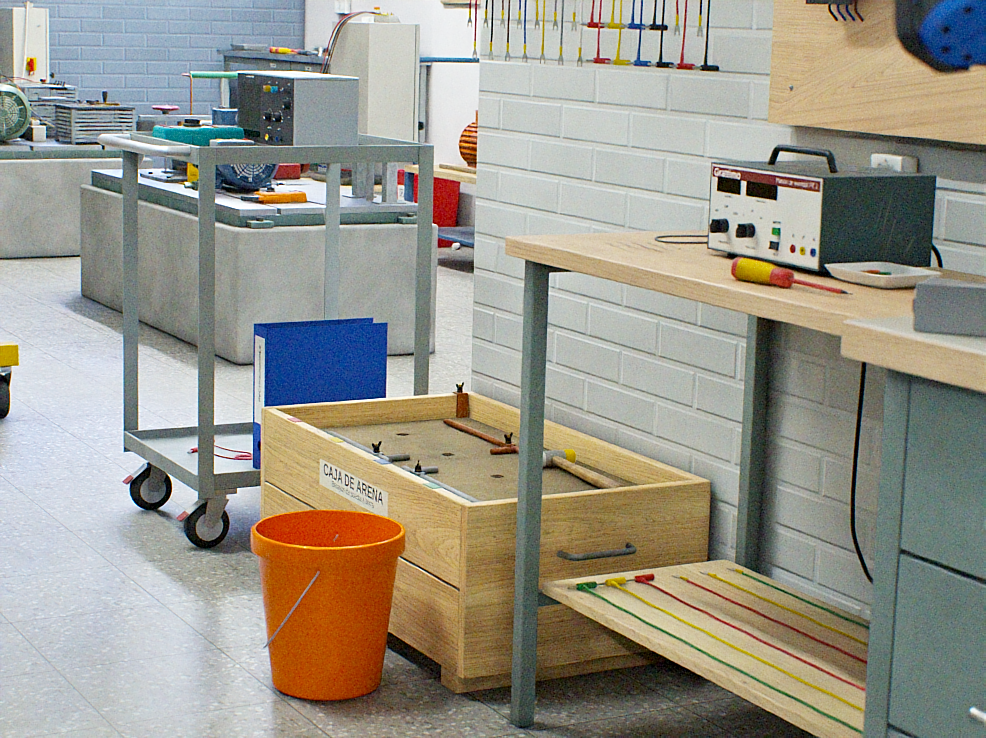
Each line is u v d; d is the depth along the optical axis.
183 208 6.925
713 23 3.496
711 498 3.590
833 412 3.269
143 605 3.887
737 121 3.452
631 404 3.805
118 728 3.224
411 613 3.548
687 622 3.045
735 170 2.921
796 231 2.803
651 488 3.509
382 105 6.676
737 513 3.454
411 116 6.734
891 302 2.542
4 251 8.965
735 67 3.447
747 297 2.609
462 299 8.127
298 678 3.374
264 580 3.380
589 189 3.891
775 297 2.560
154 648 3.630
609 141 3.817
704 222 3.557
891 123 3.038
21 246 8.998
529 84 4.069
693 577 3.304
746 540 3.439
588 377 3.937
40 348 6.711
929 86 2.958
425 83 10.187
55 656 3.569
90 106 9.165
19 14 10.320
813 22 3.188
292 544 3.521
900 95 3.016
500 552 3.382
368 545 3.317
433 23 10.130
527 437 3.195
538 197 4.065
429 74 10.202
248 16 11.360
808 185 2.773
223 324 6.572
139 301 7.302
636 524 3.506
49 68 10.866
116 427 5.503
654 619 3.068
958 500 1.951
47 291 8.024
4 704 3.317
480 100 4.255
